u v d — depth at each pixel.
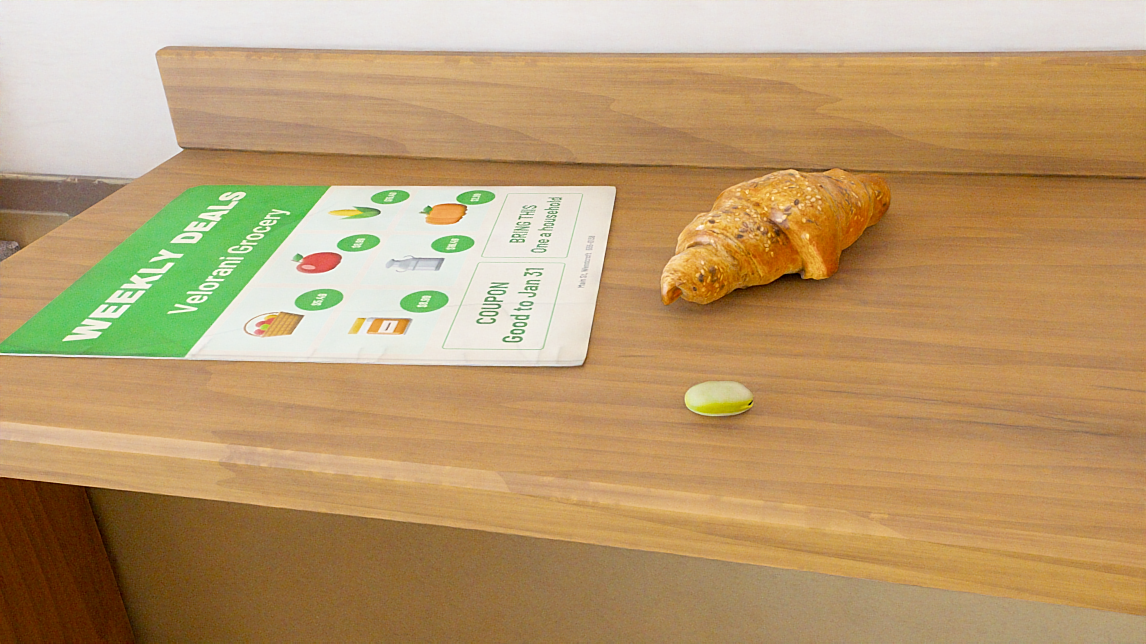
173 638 1.047
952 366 0.427
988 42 0.590
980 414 0.396
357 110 0.681
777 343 0.450
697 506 0.360
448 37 0.664
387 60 0.658
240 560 0.965
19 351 0.477
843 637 0.836
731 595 0.843
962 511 0.347
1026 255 0.513
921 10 0.590
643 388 0.424
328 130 0.693
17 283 0.546
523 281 0.515
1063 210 0.558
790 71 0.602
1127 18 0.569
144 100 0.742
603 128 0.646
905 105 0.597
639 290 0.503
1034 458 0.370
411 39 0.670
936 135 0.601
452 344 0.461
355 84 0.672
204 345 0.473
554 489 0.372
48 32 0.733
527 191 0.624
